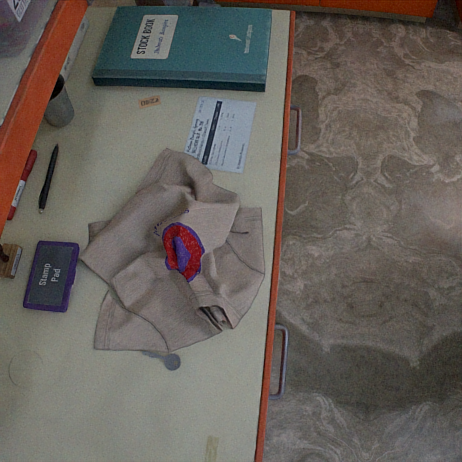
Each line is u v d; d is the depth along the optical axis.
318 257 1.593
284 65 0.817
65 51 0.326
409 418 1.350
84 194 0.725
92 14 0.911
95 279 0.664
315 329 1.489
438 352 1.429
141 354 0.614
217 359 0.607
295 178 1.730
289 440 1.349
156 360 0.610
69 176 0.741
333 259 1.587
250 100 0.786
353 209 1.663
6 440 0.571
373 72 1.935
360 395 1.391
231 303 0.629
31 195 0.731
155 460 0.556
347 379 1.415
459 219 1.622
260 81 0.772
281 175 0.719
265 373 0.595
